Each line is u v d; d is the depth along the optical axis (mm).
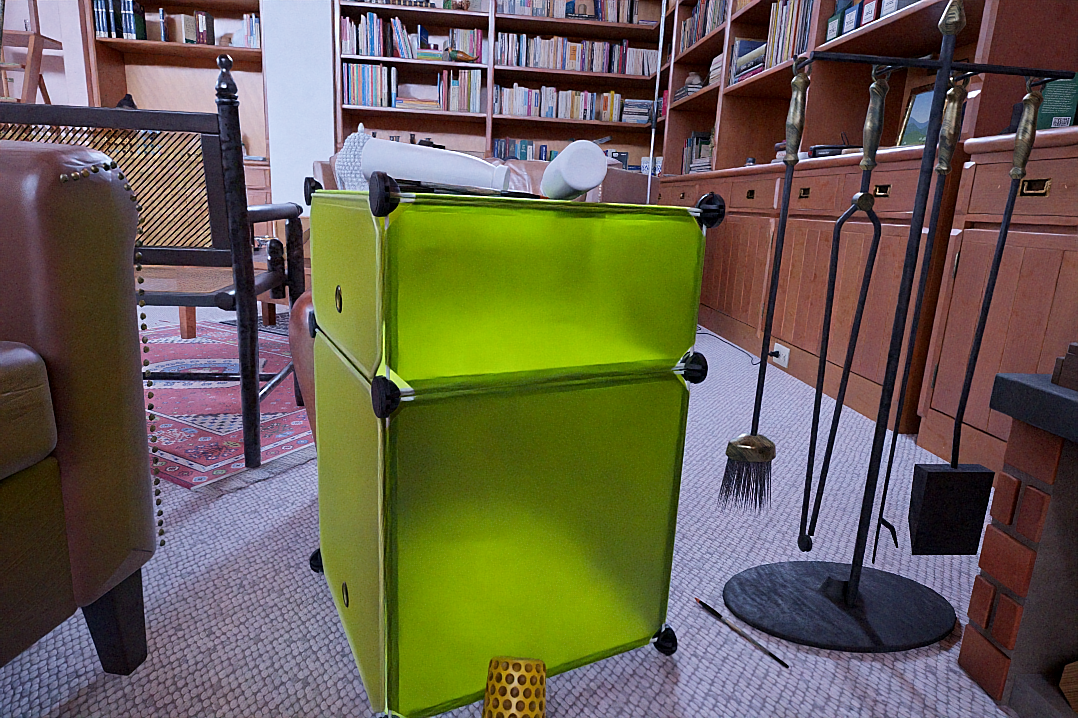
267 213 1387
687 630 911
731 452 914
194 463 1367
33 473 612
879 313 1890
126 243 688
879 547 1169
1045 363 1340
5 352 559
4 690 744
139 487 733
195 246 1289
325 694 762
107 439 680
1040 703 753
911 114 2410
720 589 1014
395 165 828
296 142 4539
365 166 835
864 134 837
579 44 4658
